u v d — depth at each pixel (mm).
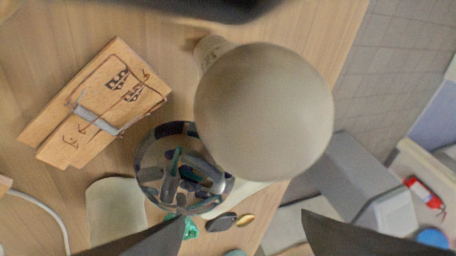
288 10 165
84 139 160
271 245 2011
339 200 1675
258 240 425
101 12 126
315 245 122
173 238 130
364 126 2035
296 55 92
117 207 189
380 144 2396
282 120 76
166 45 151
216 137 86
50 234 223
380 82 1718
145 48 147
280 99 76
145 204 245
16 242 213
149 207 250
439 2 1414
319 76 87
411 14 1393
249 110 78
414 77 1852
